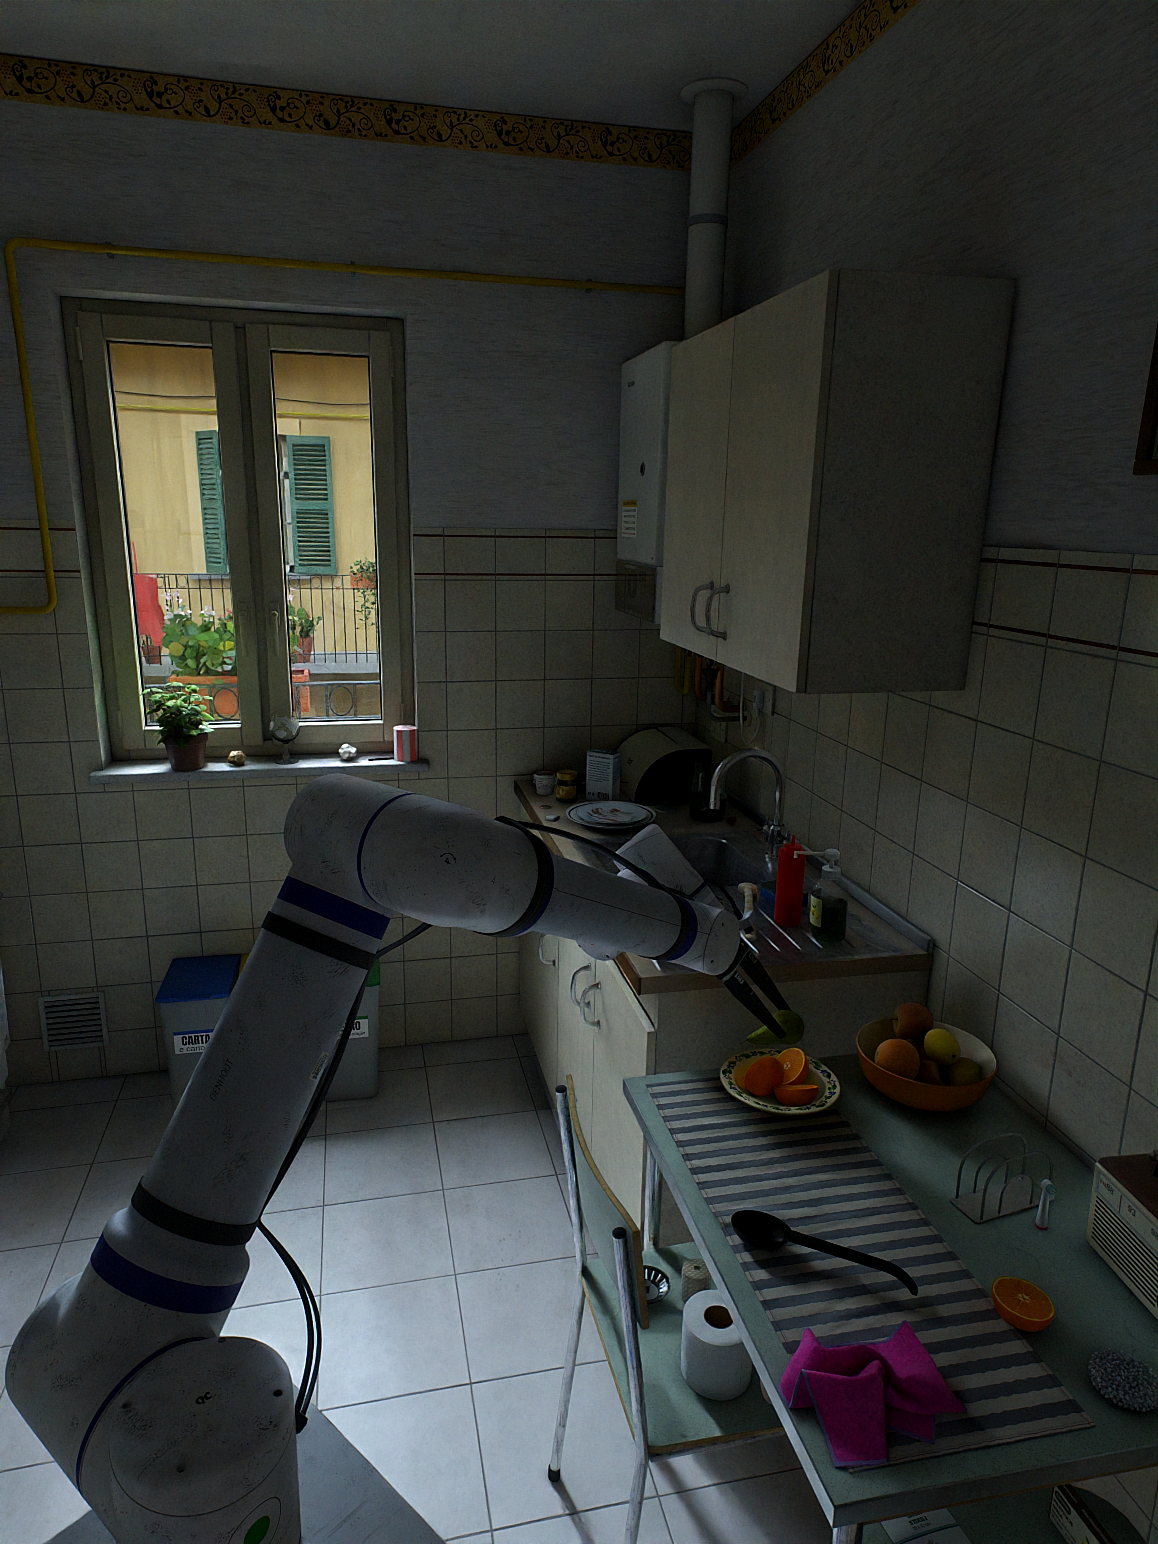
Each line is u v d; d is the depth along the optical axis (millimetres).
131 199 2568
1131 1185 1308
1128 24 1428
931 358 1655
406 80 2523
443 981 3290
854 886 2227
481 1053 3279
